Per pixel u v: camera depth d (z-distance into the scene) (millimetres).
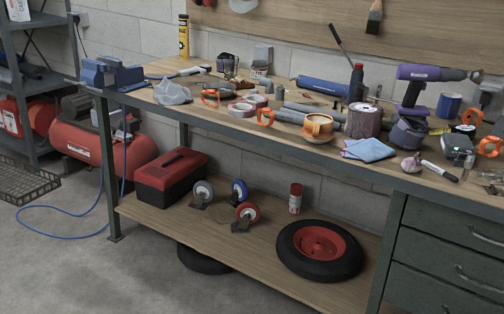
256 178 2463
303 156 1392
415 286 1406
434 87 1769
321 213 2302
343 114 1600
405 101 1527
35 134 3107
